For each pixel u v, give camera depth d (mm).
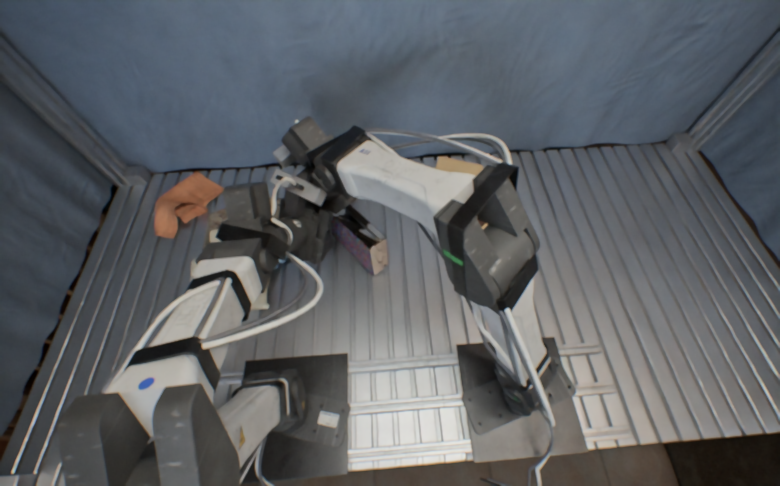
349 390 672
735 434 630
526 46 728
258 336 738
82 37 655
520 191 916
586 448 598
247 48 695
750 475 1201
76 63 691
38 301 714
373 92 801
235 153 920
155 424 243
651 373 694
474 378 656
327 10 644
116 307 761
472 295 390
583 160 970
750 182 858
